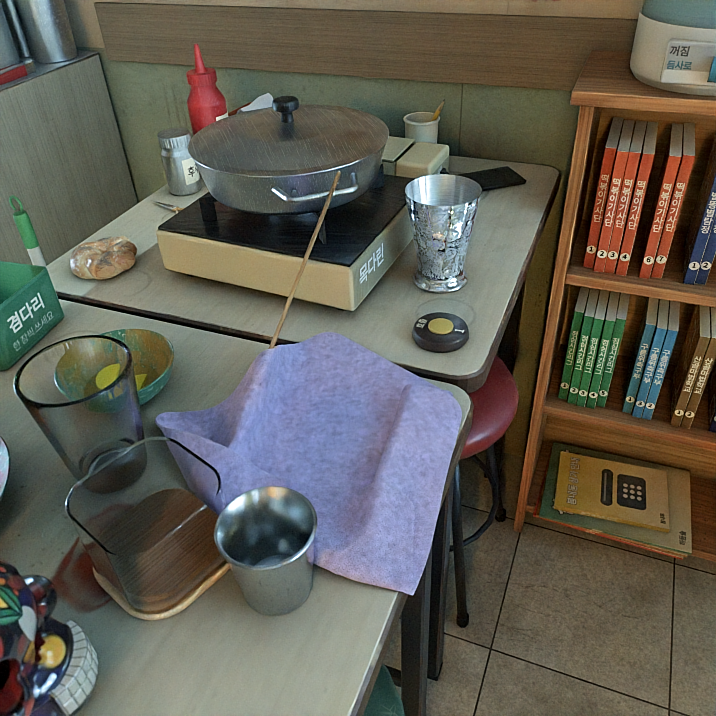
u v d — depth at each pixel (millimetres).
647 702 1110
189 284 854
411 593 489
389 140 969
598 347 1133
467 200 796
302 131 769
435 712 1113
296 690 439
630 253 968
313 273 754
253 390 605
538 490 1363
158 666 456
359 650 458
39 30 1232
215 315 795
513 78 1061
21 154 1208
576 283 1006
